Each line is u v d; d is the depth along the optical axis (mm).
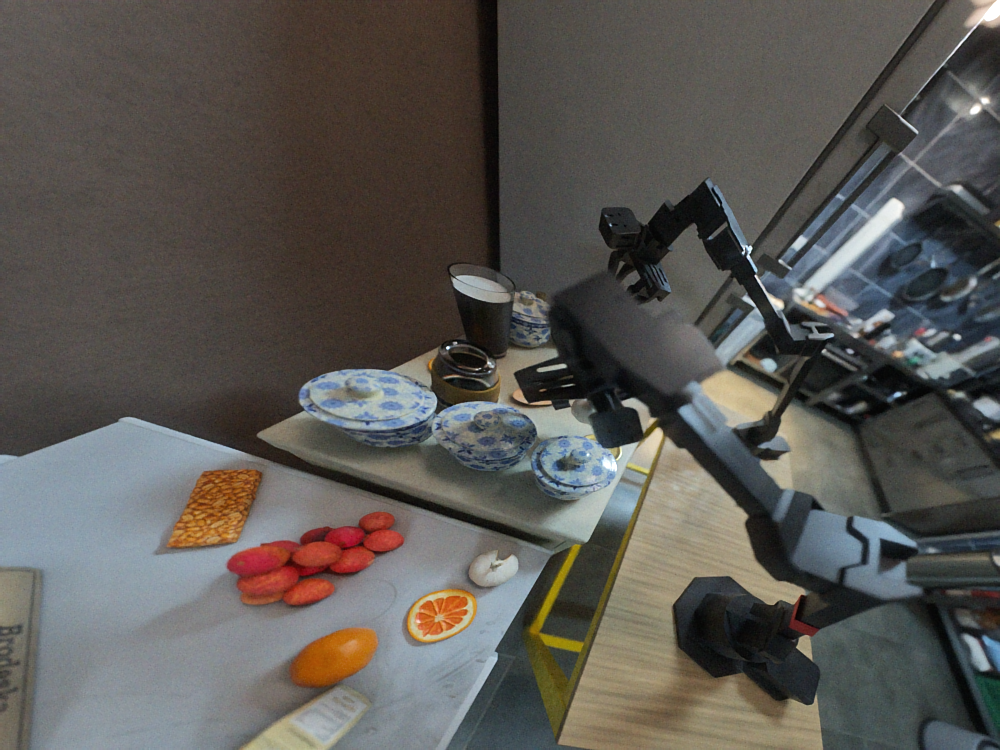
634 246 381
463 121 500
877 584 180
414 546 356
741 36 385
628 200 568
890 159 453
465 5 410
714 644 444
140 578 261
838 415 3482
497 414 309
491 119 541
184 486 306
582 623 1096
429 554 358
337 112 363
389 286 562
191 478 312
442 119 470
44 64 217
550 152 534
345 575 316
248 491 315
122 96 247
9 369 276
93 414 337
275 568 250
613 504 1464
